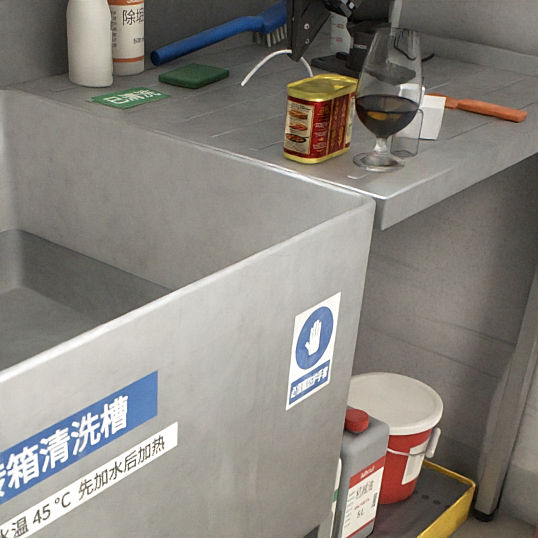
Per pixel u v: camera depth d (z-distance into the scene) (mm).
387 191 1133
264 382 1074
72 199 1438
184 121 1329
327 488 1323
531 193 1724
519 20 1607
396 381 1945
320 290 1085
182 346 926
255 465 1138
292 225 1202
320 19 1263
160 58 1551
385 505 1956
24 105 1414
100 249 1447
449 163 1224
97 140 1351
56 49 1487
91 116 1340
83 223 1446
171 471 1003
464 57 1665
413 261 1939
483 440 2022
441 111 1275
